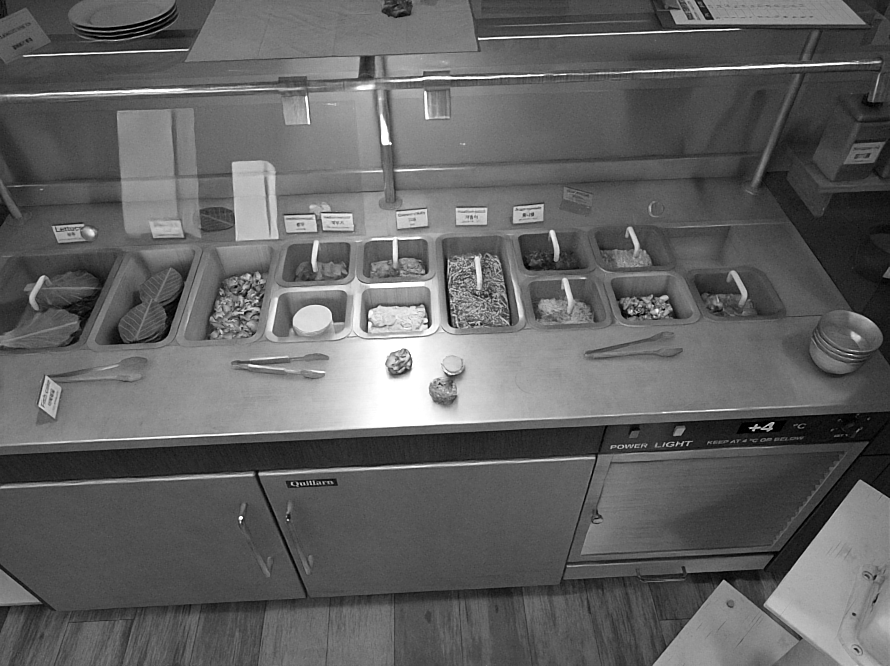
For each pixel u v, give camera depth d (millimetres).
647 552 1616
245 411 1175
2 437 1145
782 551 1646
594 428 1205
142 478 1257
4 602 1706
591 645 1718
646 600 1796
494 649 1715
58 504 1301
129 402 1194
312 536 1452
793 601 1048
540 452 1257
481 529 1465
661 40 1420
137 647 1735
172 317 1465
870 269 1361
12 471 1219
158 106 1476
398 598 1812
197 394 1204
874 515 1148
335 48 1006
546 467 1285
